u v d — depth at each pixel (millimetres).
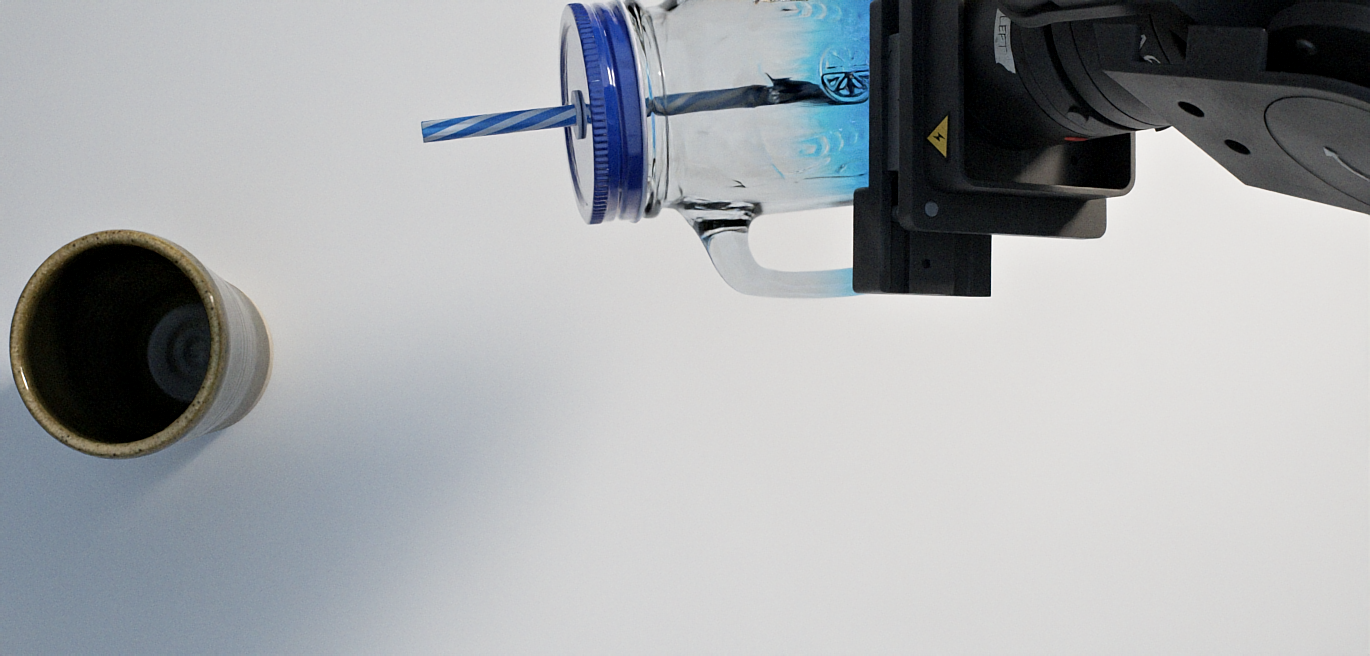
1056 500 648
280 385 650
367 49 662
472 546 645
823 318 653
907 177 431
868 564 645
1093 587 645
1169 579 645
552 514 646
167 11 663
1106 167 448
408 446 648
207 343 643
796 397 651
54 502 645
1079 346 653
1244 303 655
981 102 420
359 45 662
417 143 658
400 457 648
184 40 662
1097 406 651
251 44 662
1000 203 441
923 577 645
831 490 648
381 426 649
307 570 644
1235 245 657
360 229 655
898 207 435
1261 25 313
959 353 652
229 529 645
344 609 643
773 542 646
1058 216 449
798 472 648
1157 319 654
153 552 644
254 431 648
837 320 653
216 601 643
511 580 644
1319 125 285
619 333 652
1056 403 651
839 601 644
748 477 648
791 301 654
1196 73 298
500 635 642
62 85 660
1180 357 653
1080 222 452
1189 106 319
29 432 648
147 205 656
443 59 661
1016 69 399
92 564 643
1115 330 653
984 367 652
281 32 662
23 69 660
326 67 661
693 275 654
